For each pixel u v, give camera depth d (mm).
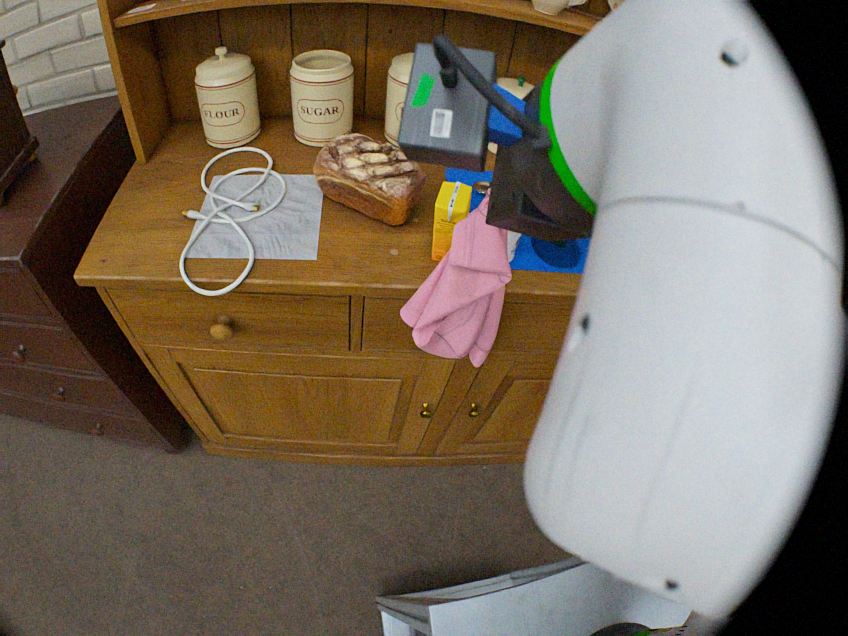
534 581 387
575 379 114
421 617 449
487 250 432
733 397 71
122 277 617
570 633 341
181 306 702
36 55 719
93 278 618
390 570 1126
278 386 921
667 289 89
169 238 665
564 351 130
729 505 63
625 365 96
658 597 347
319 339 764
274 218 691
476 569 1120
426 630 386
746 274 72
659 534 78
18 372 897
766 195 68
